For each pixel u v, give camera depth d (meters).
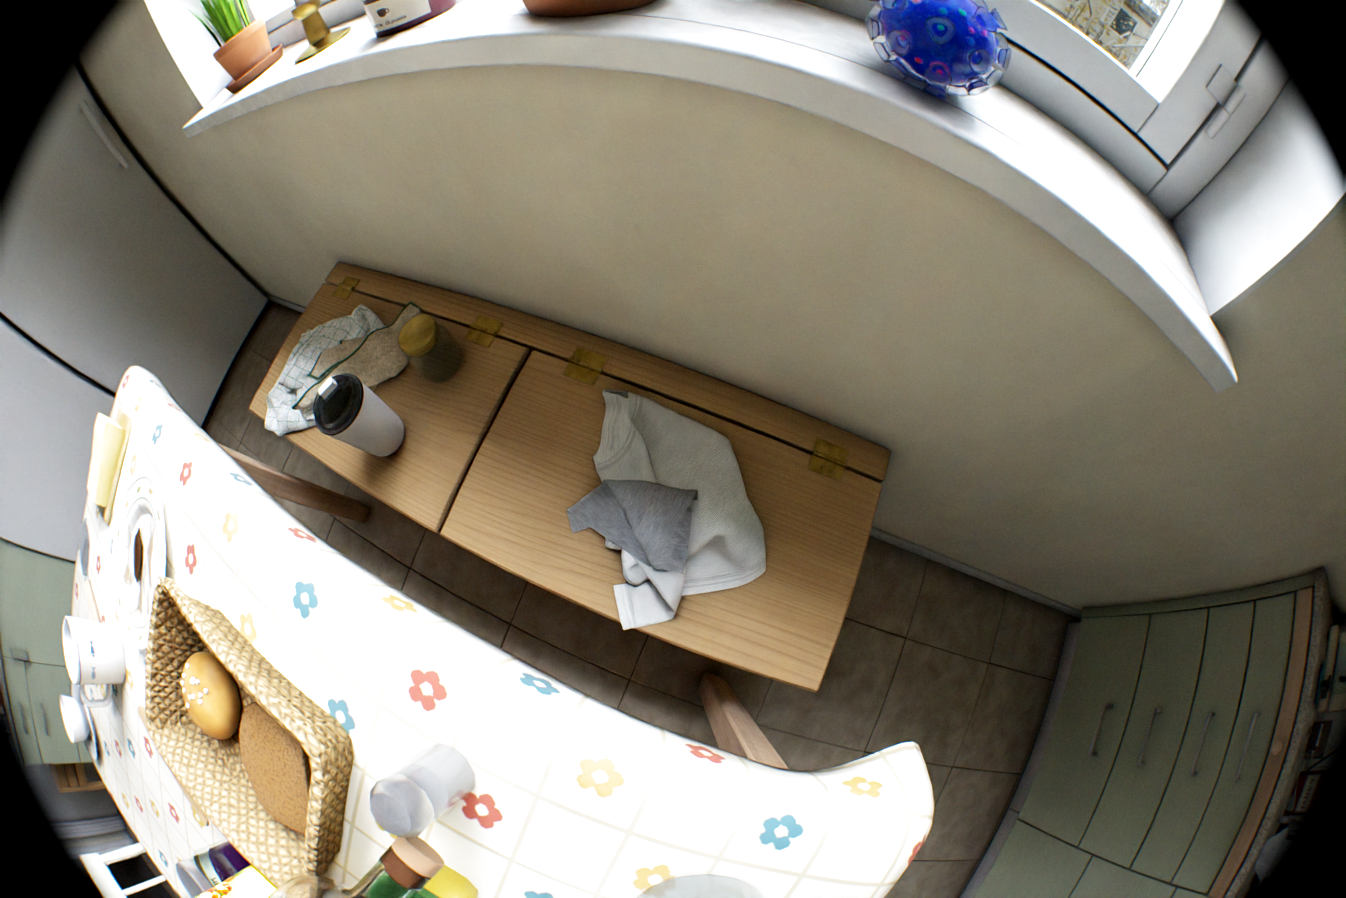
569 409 0.601
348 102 0.285
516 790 0.211
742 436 0.598
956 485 0.610
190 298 0.774
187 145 0.329
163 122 0.241
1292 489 0.143
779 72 0.171
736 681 0.913
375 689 0.222
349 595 0.246
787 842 0.204
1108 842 0.371
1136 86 0.112
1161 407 0.254
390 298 0.652
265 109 0.280
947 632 0.948
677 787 0.218
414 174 0.395
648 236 0.401
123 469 0.250
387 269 0.657
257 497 0.282
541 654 0.916
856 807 0.220
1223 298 0.131
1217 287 0.136
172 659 0.174
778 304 0.426
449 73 0.251
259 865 0.117
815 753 0.864
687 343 0.566
